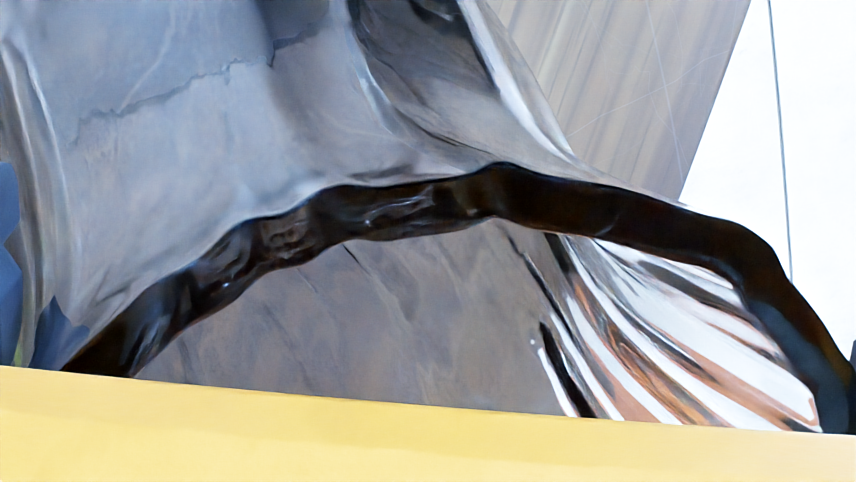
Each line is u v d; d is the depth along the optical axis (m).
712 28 0.309
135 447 0.050
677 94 0.314
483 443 0.053
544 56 0.302
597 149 0.314
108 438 0.050
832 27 1.516
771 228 1.608
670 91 0.313
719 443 0.055
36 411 0.052
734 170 1.561
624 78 0.309
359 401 0.057
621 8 0.301
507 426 0.055
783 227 1.612
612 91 0.309
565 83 0.306
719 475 0.051
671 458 0.053
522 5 0.295
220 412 0.054
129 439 0.051
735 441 0.055
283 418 0.054
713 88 0.315
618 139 0.315
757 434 0.056
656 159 0.319
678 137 0.318
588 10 0.300
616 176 0.319
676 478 0.051
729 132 1.539
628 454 0.053
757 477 0.051
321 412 0.055
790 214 1.607
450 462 0.051
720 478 0.051
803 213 1.611
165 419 0.052
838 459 0.054
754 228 1.602
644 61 0.308
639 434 0.055
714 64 0.313
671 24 0.306
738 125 1.538
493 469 0.051
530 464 0.051
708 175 1.555
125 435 0.051
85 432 0.051
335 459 0.051
